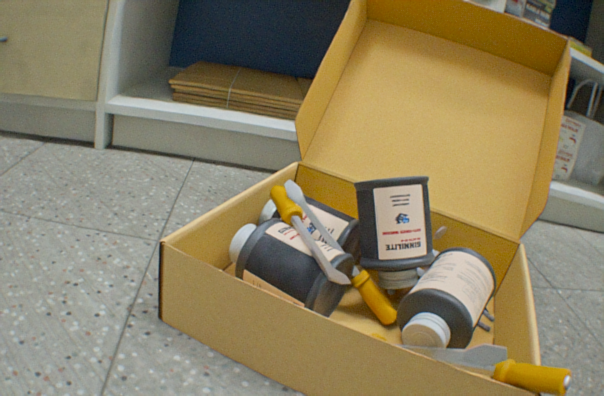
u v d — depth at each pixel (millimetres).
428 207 462
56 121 797
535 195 515
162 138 836
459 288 407
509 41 581
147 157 806
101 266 465
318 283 403
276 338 350
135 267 481
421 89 629
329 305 459
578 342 496
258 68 1314
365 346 315
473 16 578
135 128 822
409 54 653
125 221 572
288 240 439
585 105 1314
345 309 490
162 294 394
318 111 626
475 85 613
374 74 654
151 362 355
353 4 603
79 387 303
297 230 455
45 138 793
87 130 813
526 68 603
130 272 470
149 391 324
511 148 572
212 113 813
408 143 608
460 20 598
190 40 1257
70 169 685
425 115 615
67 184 632
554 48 539
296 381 359
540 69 592
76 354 335
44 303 380
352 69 665
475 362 263
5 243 447
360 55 670
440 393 301
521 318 399
